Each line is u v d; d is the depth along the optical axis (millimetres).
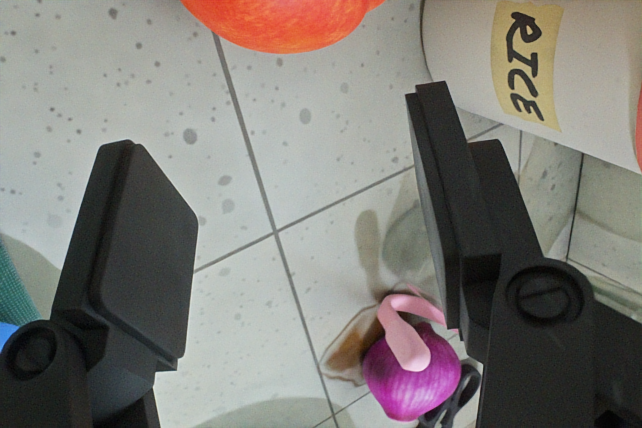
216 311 280
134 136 210
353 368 379
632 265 437
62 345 72
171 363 97
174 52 202
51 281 218
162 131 215
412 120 82
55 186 200
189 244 110
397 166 305
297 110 248
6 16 162
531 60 214
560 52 200
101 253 79
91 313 75
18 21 165
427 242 357
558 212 449
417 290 378
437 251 78
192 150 228
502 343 59
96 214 83
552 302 61
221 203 249
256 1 144
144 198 94
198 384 299
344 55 247
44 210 202
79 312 74
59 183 201
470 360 489
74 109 191
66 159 198
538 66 212
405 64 271
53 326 74
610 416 67
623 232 429
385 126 285
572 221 474
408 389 344
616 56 181
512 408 54
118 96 198
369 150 286
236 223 260
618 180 407
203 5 153
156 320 90
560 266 63
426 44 264
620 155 215
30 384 69
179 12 195
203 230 251
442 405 476
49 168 196
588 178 432
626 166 225
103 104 196
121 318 79
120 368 80
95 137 201
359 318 355
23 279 210
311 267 305
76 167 202
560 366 56
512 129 352
